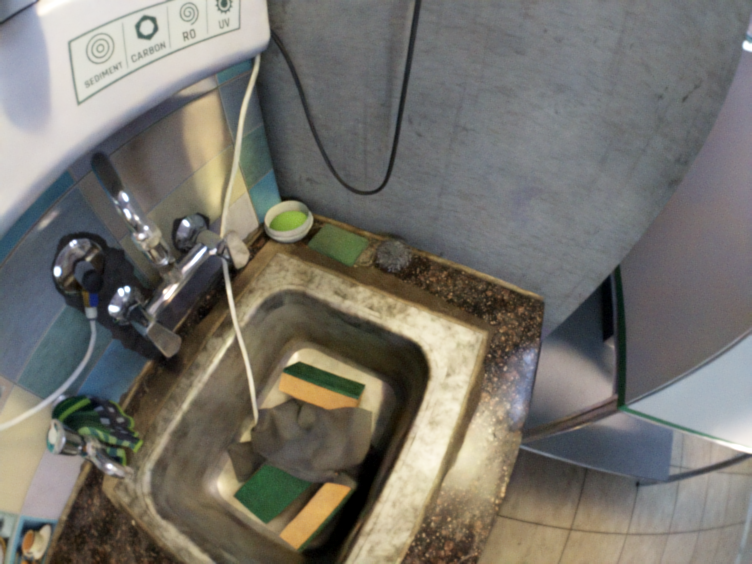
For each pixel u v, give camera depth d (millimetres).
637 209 285
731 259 222
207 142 375
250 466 469
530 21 206
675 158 211
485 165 365
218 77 338
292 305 530
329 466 410
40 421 197
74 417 222
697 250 315
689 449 832
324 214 592
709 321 250
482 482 313
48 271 206
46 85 61
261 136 478
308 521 360
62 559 139
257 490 392
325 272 518
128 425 301
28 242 174
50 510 176
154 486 293
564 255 401
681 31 113
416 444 349
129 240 310
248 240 556
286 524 406
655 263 448
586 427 863
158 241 208
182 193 370
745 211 193
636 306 482
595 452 796
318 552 371
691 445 842
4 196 61
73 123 84
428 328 454
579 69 217
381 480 351
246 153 462
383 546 265
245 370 489
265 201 565
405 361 504
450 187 417
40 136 70
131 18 82
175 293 352
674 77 154
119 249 299
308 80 375
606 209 314
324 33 309
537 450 839
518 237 422
